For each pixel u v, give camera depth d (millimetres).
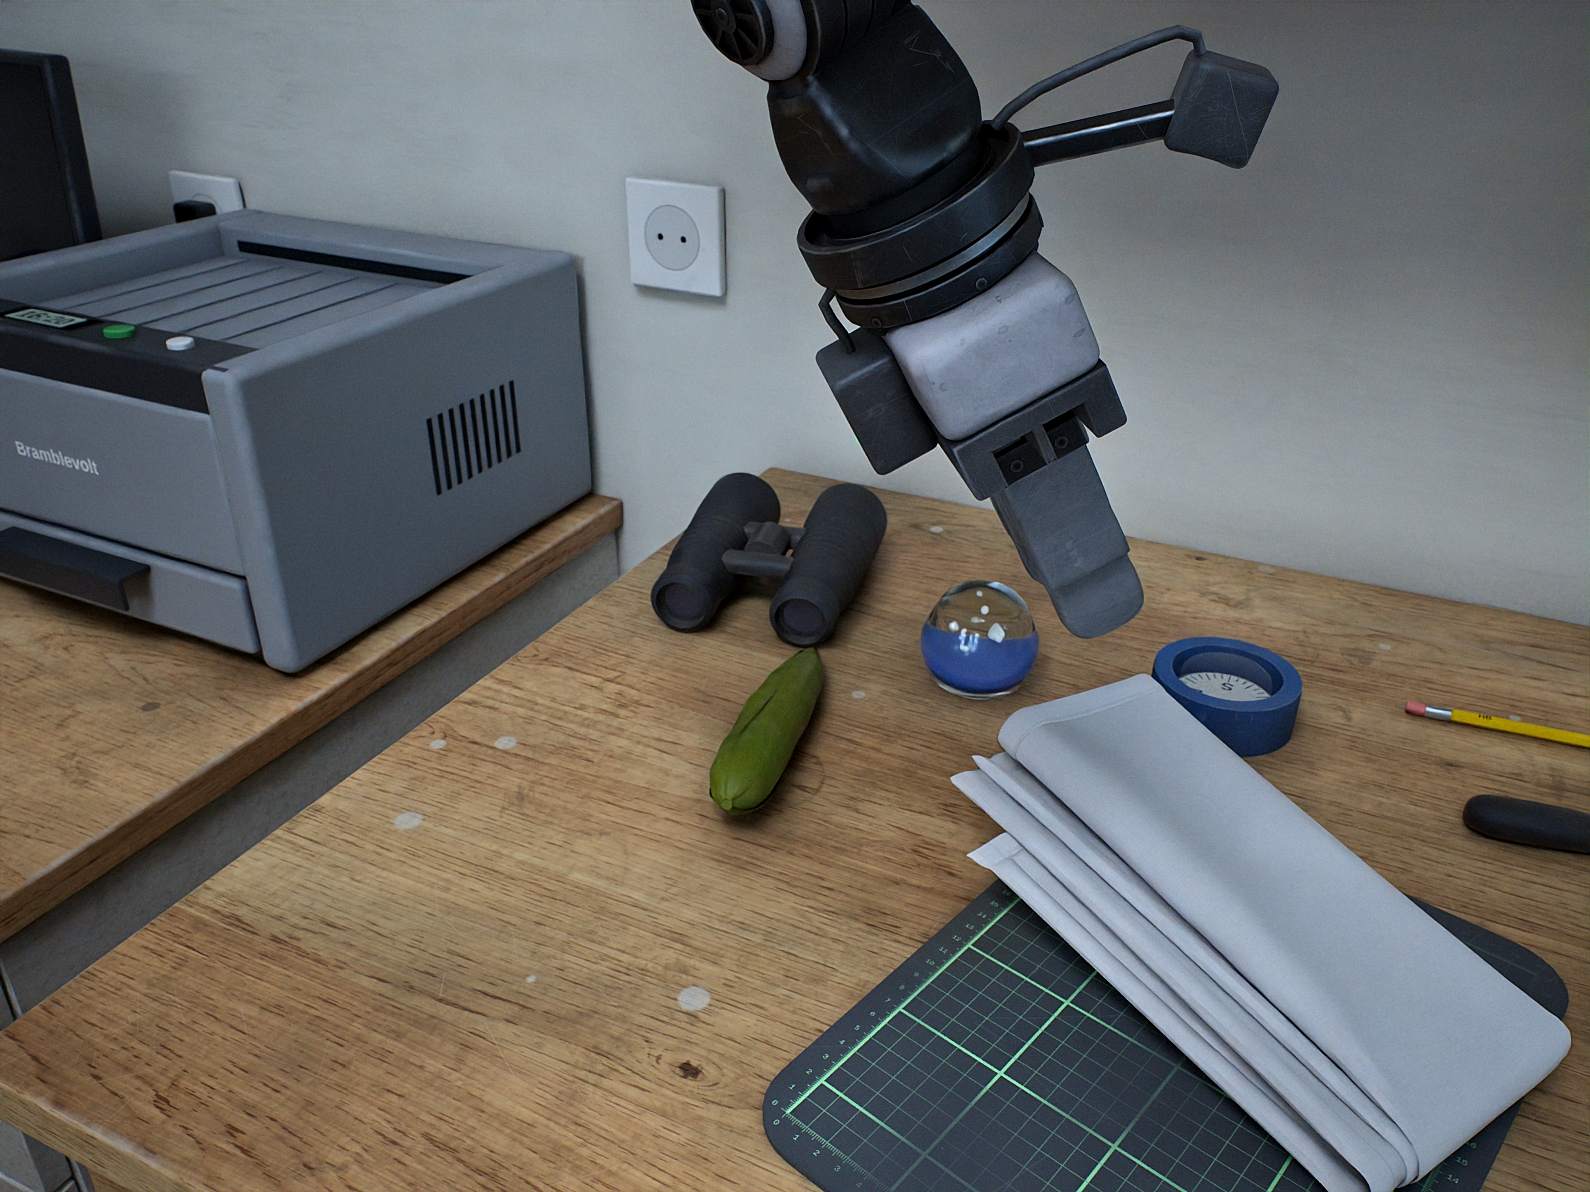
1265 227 825
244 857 625
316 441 842
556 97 1017
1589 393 784
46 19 1229
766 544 828
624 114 996
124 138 1250
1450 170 767
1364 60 763
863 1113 490
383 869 617
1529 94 735
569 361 1074
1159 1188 462
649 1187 465
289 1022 533
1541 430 804
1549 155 743
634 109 990
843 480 1047
